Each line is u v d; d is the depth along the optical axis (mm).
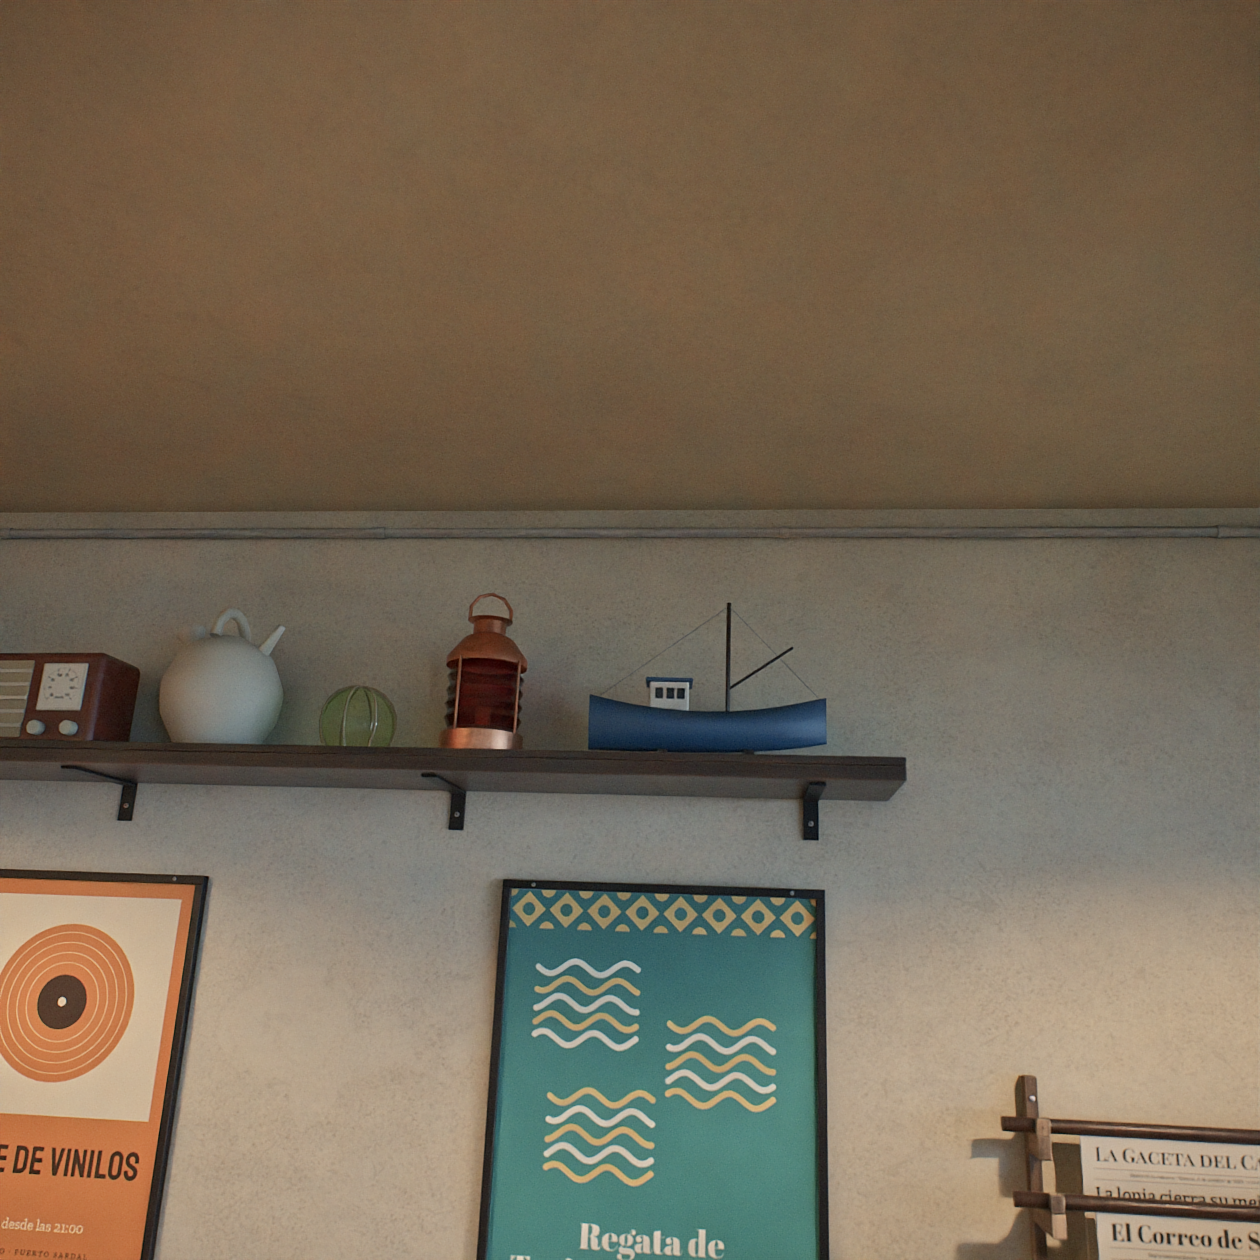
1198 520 1781
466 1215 1594
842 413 1522
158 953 1740
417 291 1276
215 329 1373
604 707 1637
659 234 1158
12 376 1511
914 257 1179
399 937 1718
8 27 924
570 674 1813
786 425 1563
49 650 1921
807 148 1026
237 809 1804
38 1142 1676
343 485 1830
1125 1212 1416
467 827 1757
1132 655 1729
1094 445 1586
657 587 1841
